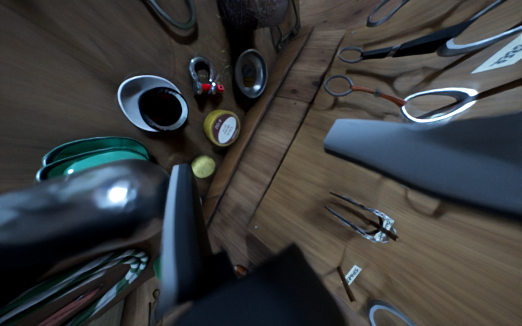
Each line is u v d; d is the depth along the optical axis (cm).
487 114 15.1
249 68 27.7
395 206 17.7
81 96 10.7
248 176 35.9
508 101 15.0
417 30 20.2
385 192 19.1
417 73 18.7
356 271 18.3
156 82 14.4
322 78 30.7
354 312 18.2
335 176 24.1
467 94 13.6
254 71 30.1
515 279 13.1
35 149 10.6
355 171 22.5
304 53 34.8
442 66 17.7
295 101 33.2
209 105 25.6
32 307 15.8
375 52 19.0
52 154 10.2
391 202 18.2
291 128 32.4
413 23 20.8
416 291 14.7
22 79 9.5
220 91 24.1
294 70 35.3
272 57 33.0
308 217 25.0
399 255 15.9
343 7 30.9
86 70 10.4
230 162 36.2
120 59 11.2
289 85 35.1
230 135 31.2
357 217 20.8
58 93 10.1
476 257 13.6
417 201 16.0
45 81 9.8
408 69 19.4
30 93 9.7
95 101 11.2
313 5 37.0
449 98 16.5
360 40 24.9
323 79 30.5
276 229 27.6
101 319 60.2
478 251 13.6
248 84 30.5
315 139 27.3
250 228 30.6
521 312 13.0
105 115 12.1
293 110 33.0
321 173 25.5
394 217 17.4
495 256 13.4
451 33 15.3
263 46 28.0
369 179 21.0
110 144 13.0
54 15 9.4
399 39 21.1
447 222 14.5
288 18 28.1
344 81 25.9
